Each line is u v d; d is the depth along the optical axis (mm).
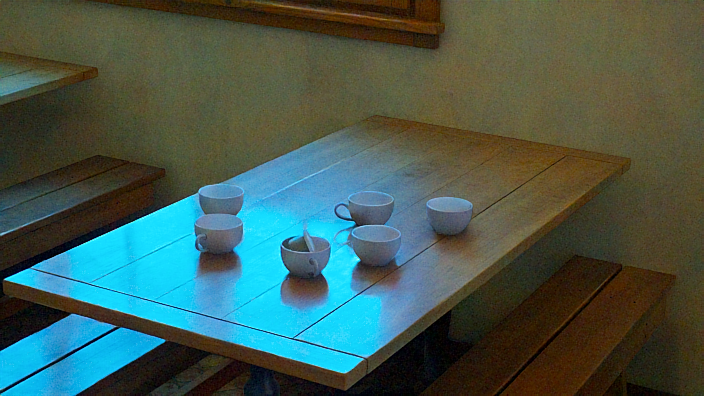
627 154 3459
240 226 2654
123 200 4023
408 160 3320
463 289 2537
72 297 2428
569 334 3048
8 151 4569
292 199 3002
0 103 3836
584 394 2846
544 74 3514
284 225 2834
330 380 2172
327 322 2353
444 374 2831
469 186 3131
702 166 3368
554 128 3541
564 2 3433
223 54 4011
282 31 3884
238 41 3971
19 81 3995
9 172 4594
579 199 3075
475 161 3328
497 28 3545
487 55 3581
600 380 2945
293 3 3795
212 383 3403
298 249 2540
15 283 2487
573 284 3342
